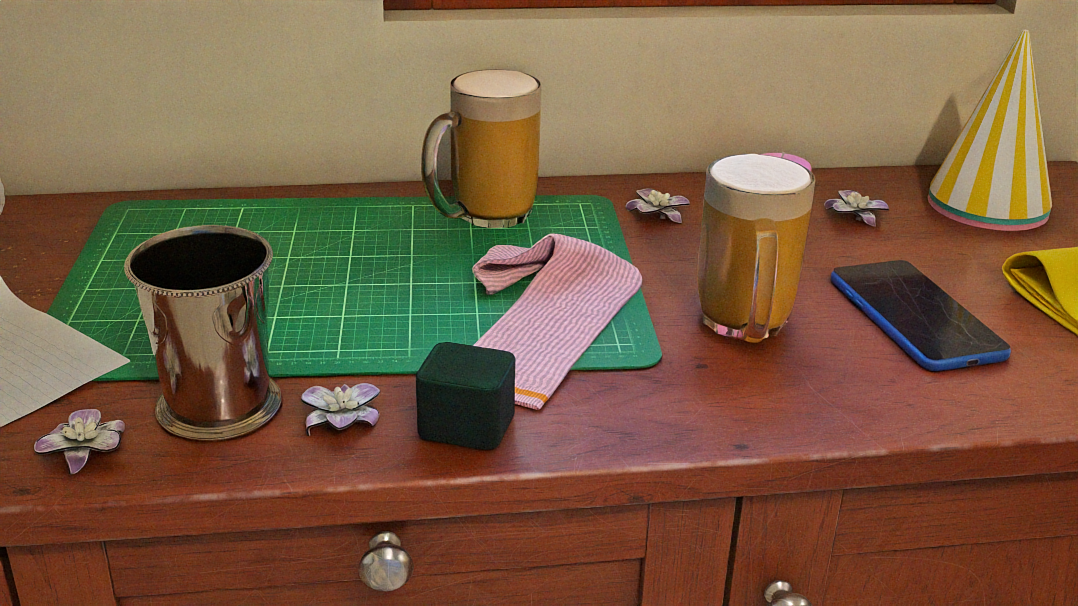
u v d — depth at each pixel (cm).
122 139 108.3
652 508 78.9
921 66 116.1
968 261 101.3
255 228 102.8
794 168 85.3
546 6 111.6
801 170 85.4
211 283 78.6
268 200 108.0
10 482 71.7
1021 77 104.3
